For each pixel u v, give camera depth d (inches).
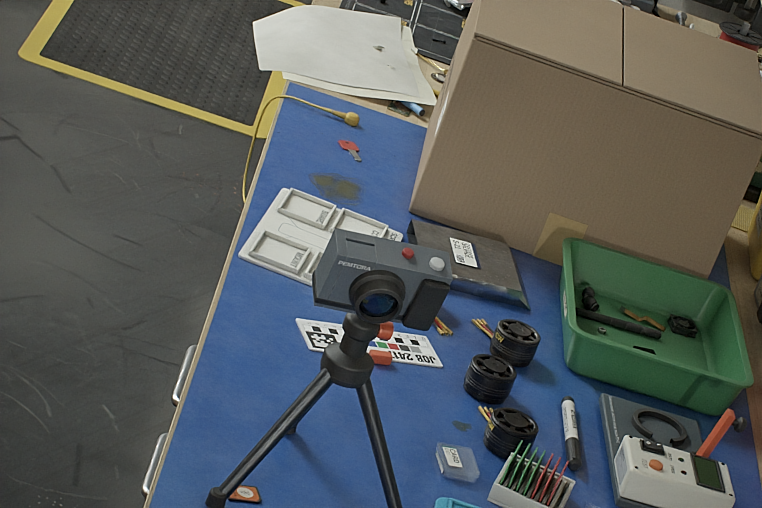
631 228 103.02
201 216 166.86
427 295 74.47
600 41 104.56
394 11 128.06
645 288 102.40
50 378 139.44
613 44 104.80
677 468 85.71
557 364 94.83
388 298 73.92
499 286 98.06
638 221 102.85
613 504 85.73
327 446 82.55
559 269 103.65
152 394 141.77
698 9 189.92
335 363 76.09
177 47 194.68
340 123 110.64
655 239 103.14
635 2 140.37
